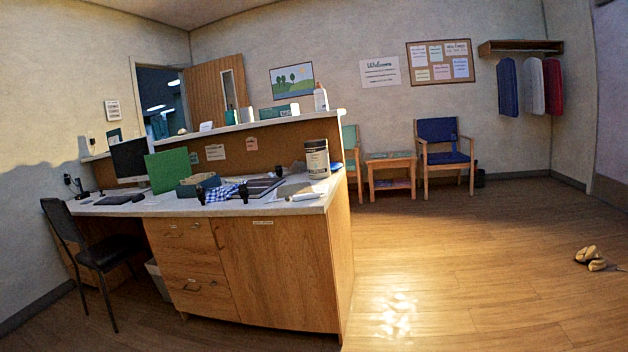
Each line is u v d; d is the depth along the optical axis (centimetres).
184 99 353.8
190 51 351.8
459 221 213.9
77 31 178.0
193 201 118.6
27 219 140.7
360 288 153.1
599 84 166.5
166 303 155.0
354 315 131.0
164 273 126.2
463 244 177.4
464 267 151.1
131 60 246.8
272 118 150.4
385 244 200.6
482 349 90.4
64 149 176.4
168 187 148.1
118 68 231.5
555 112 222.8
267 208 95.6
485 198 251.0
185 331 128.8
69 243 152.6
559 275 116.1
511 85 229.3
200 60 352.4
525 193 241.5
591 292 94.3
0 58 114.3
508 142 283.2
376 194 321.6
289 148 152.6
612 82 149.0
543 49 217.9
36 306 134.9
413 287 144.3
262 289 110.8
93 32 195.5
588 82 181.5
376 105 314.4
